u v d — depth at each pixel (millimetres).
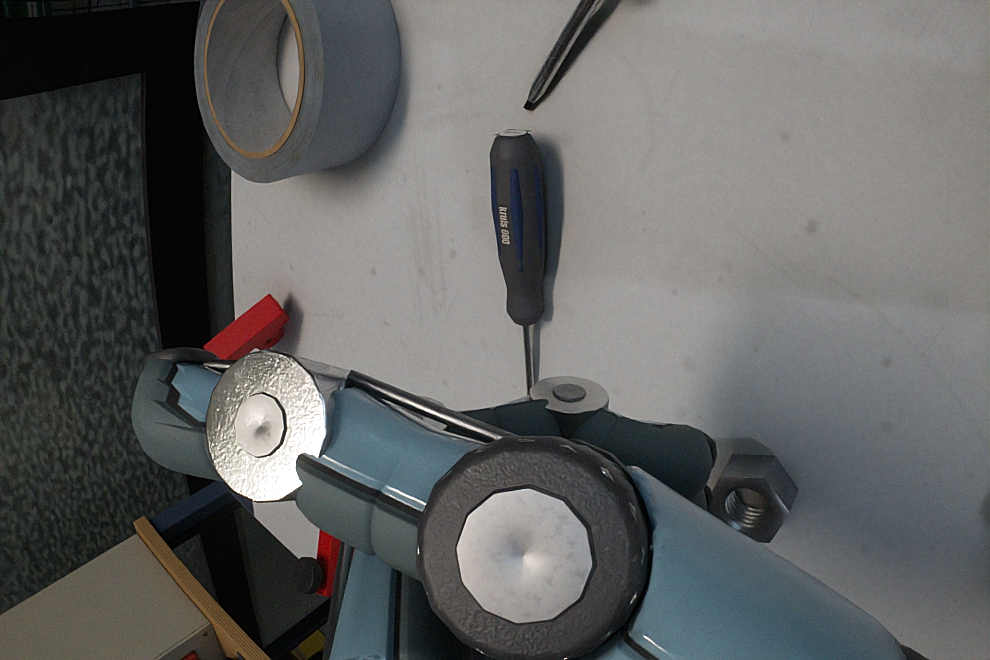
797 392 203
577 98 214
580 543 54
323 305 348
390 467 66
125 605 528
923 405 174
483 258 266
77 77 423
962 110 138
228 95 282
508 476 58
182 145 558
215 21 253
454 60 238
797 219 183
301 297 359
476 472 59
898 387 179
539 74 211
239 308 412
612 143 213
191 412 75
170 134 540
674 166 202
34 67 384
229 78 281
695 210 203
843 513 205
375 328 327
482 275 270
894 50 144
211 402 72
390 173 281
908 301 168
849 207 171
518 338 271
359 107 248
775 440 214
